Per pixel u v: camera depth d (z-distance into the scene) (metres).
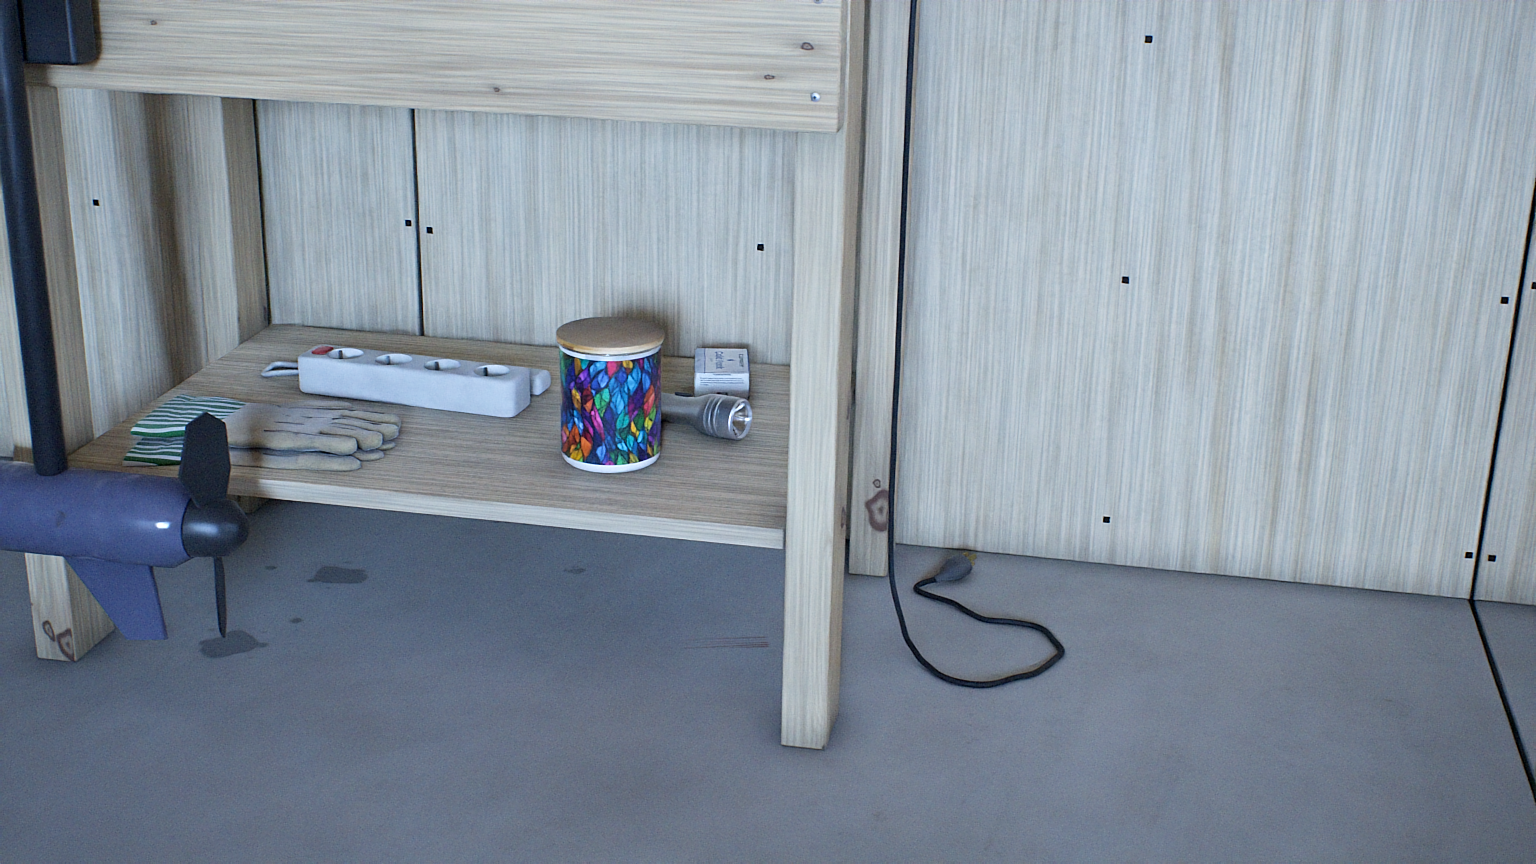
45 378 1.737
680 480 1.897
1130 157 2.107
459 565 2.230
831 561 1.777
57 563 1.945
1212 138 2.083
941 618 2.123
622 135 2.213
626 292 2.275
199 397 2.032
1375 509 2.184
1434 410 2.134
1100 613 2.144
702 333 2.274
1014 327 2.197
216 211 2.235
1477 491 2.154
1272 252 2.111
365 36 1.659
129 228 2.376
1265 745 1.871
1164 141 2.095
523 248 2.282
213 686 1.940
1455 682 2.004
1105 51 2.075
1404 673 2.021
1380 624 2.132
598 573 2.217
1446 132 2.034
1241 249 2.117
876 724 1.894
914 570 2.243
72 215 2.386
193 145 2.213
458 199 2.278
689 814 1.731
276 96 1.694
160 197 2.354
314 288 2.354
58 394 1.754
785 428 2.044
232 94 1.701
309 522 2.340
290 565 2.220
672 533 1.809
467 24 1.638
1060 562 2.273
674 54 1.611
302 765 1.798
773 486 1.887
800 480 1.755
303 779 1.774
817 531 1.769
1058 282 2.169
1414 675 2.017
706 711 1.912
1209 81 2.064
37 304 1.713
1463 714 1.939
